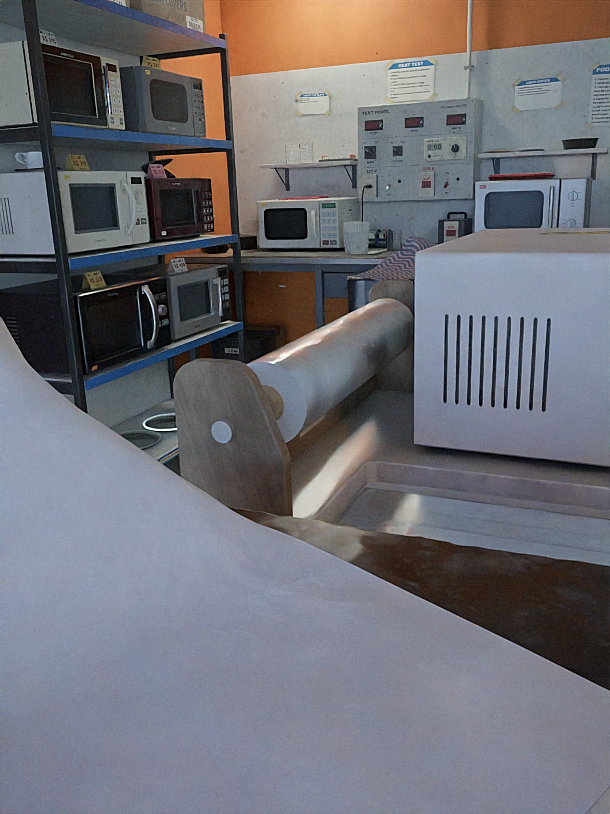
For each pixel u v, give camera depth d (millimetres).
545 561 388
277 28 3929
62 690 296
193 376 681
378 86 3793
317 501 820
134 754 262
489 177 3336
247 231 4312
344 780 248
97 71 2575
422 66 3680
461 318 877
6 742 270
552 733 265
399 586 369
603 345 819
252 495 692
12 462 339
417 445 985
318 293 3562
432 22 3622
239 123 4145
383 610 346
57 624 322
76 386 2501
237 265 3485
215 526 400
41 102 2239
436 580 373
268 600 358
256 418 666
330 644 322
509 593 359
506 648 315
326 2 3793
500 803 236
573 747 258
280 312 4393
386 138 3665
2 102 2382
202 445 699
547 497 778
